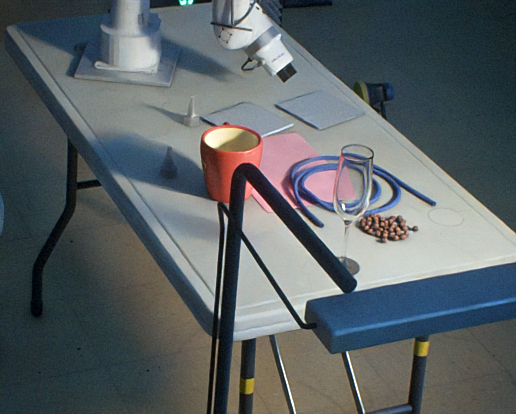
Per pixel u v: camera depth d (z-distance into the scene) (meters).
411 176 2.538
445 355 3.324
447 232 2.371
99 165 2.526
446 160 4.191
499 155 4.236
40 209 3.816
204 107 2.741
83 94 2.762
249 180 1.337
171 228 2.335
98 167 2.533
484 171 4.142
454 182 2.526
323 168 2.529
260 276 2.220
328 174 2.525
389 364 3.281
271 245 2.304
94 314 3.394
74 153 3.128
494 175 4.124
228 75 2.877
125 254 3.639
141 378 3.183
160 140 2.610
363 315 1.162
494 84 4.681
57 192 3.902
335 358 3.289
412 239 2.345
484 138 4.331
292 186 2.479
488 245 2.340
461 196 2.482
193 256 2.262
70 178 3.167
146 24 2.836
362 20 5.112
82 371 3.195
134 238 3.711
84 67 2.851
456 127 4.388
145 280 3.537
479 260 2.298
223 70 2.897
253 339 2.317
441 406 3.154
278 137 2.642
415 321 1.166
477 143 4.299
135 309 3.422
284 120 2.695
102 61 2.868
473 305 1.185
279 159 2.565
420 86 4.640
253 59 2.720
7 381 3.149
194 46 2.996
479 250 2.325
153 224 2.343
